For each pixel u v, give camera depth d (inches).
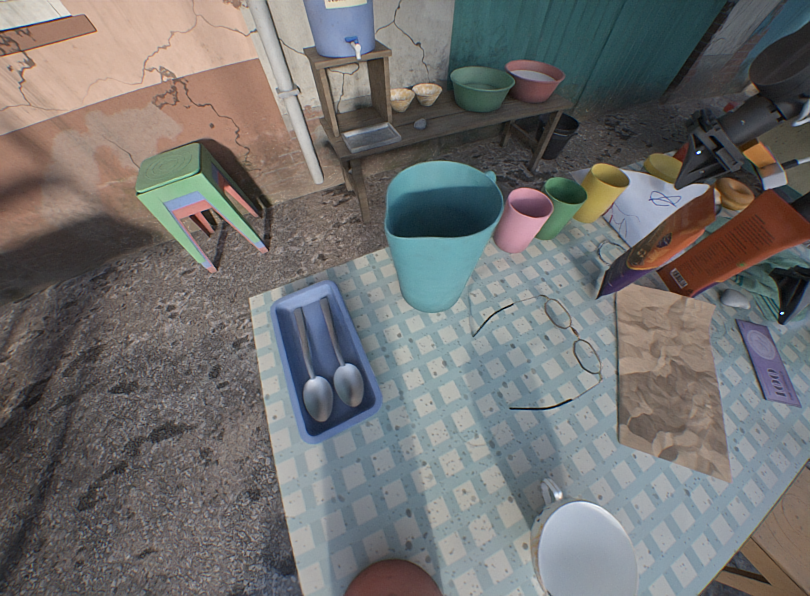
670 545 9.31
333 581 9.26
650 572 8.91
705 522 9.59
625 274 13.11
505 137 70.44
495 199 10.27
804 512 17.01
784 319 12.20
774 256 16.23
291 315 15.24
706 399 12.19
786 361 13.06
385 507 10.56
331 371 13.50
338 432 11.29
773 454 10.68
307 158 53.76
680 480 10.51
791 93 9.08
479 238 9.04
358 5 30.16
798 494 17.65
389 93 42.09
